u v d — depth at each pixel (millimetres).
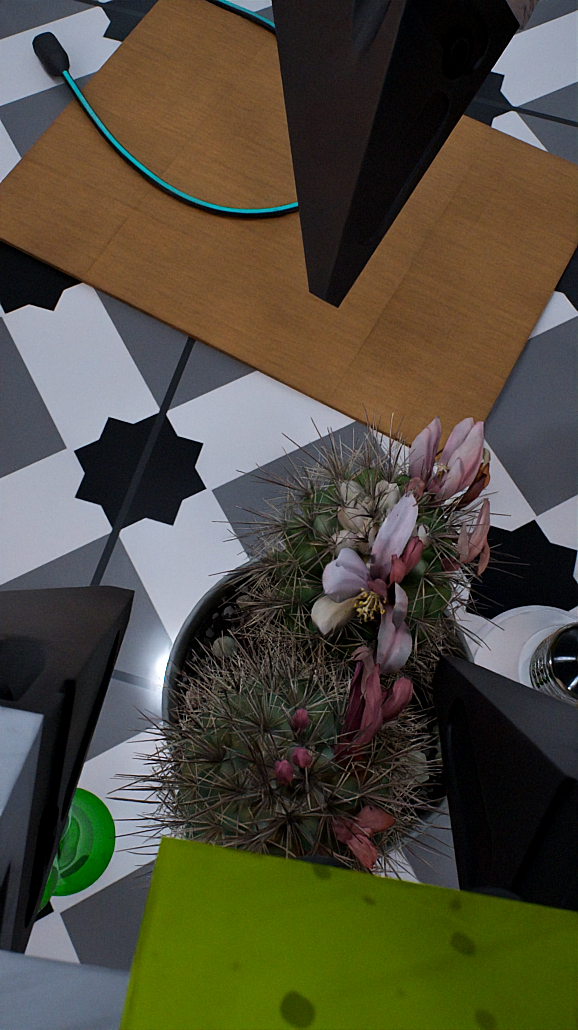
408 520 133
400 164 158
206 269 466
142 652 394
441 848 369
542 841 89
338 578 128
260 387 445
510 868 93
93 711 113
